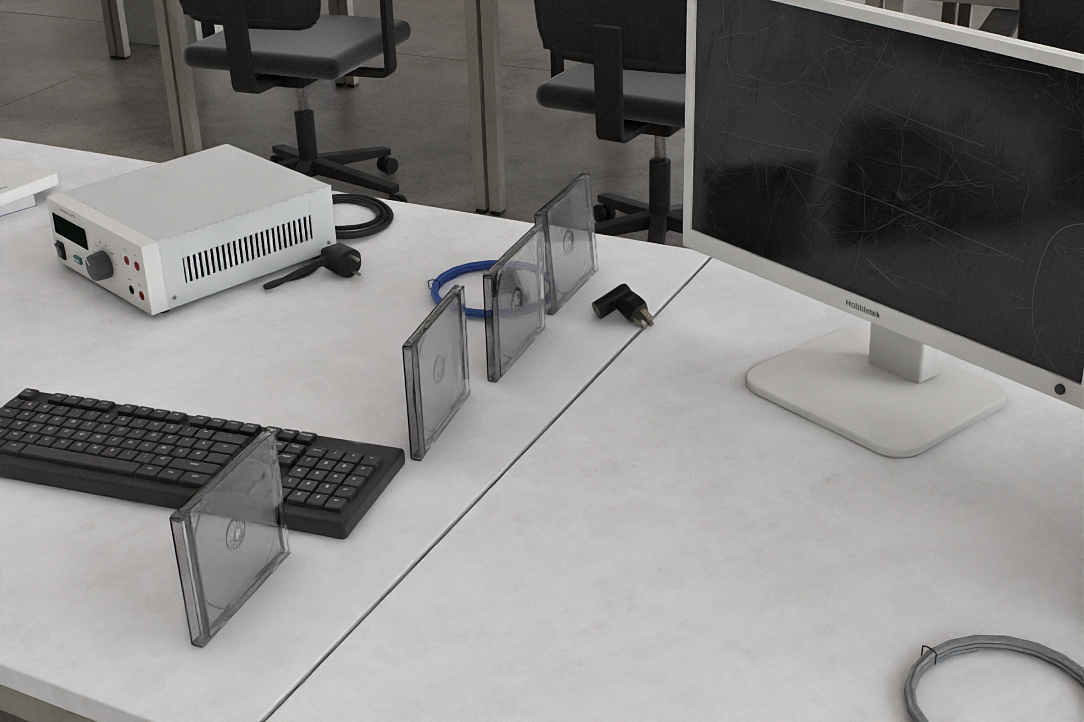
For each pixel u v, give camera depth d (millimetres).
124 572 1260
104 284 1778
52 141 4689
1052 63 1189
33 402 1489
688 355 1594
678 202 4044
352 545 1288
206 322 1703
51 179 2074
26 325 1710
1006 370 1327
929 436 1403
